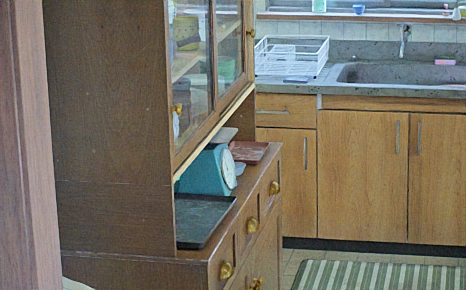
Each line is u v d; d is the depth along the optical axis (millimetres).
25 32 1850
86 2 2914
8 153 1877
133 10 2891
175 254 3065
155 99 2946
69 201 3088
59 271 2041
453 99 4849
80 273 3144
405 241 5060
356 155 4999
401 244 5111
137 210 3048
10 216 1911
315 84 4942
